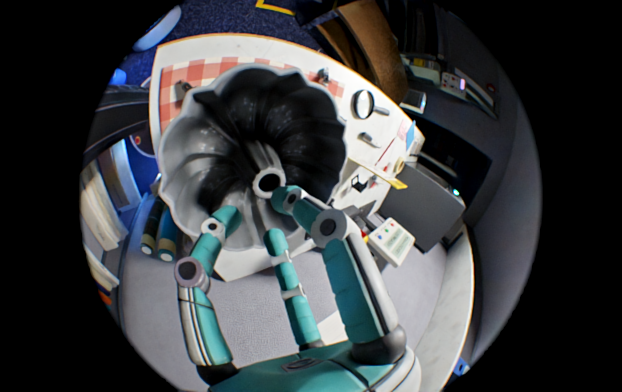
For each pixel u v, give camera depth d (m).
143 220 0.387
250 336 0.249
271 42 0.104
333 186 0.235
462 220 1.187
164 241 0.276
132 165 0.335
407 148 0.630
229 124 0.155
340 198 0.478
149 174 0.494
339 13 0.249
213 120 0.132
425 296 0.400
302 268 0.520
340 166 0.216
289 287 0.076
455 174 2.667
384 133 0.411
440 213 0.528
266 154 0.161
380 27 0.352
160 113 0.075
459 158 2.409
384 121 0.371
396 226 0.654
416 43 0.582
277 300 0.387
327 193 0.246
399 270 0.549
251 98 0.142
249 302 0.353
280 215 0.269
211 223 0.058
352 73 0.207
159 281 0.233
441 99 1.061
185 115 0.062
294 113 0.192
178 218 0.103
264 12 0.259
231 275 0.370
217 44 0.066
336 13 0.255
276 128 0.201
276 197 0.074
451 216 0.467
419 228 0.656
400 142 0.539
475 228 0.963
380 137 0.410
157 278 0.236
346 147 0.191
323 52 0.728
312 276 0.496
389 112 0.330
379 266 0.568
